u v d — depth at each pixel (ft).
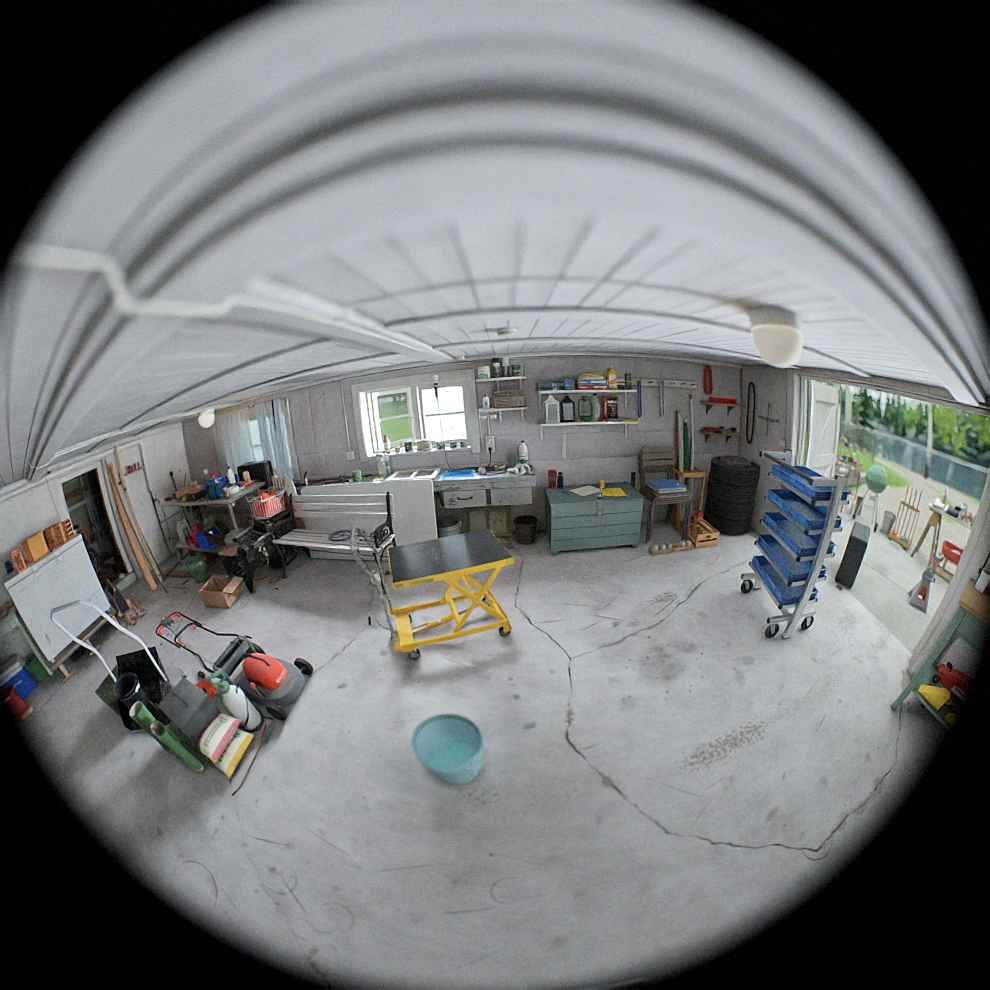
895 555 4.132
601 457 10.902
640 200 0.800
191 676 4.401
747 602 6.075
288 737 3.785
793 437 7.054
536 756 3.785
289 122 0.334
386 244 1.564
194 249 0.660
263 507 9.444
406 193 0.788
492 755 3.885
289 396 10.809
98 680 2.339
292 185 0.600
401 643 6.227
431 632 7.043
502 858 1.997
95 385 1.065
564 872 1.624
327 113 0.364
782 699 3.070
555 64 0.244
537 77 0.314
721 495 9.414
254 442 12.241
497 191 0.843
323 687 5.193
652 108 0.341
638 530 9.612
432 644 6.645
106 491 6.482
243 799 2.094
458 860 1.972
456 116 0.446
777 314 2.078
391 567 6.057
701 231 0.913
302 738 3.850
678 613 6.505
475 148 0.585
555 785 3.189
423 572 5.842
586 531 9.712
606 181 0.715
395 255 1.766
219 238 0.660
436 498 11.707
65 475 3.954
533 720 4.525
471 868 1.834
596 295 3.064
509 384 10.358
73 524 6.334
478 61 0.250
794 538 4.749
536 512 11.637
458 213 1.004
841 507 8.438
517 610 7.648
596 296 3.107
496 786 3.291
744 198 0.518
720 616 5.962
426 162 0.615
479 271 2.330
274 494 10.171
